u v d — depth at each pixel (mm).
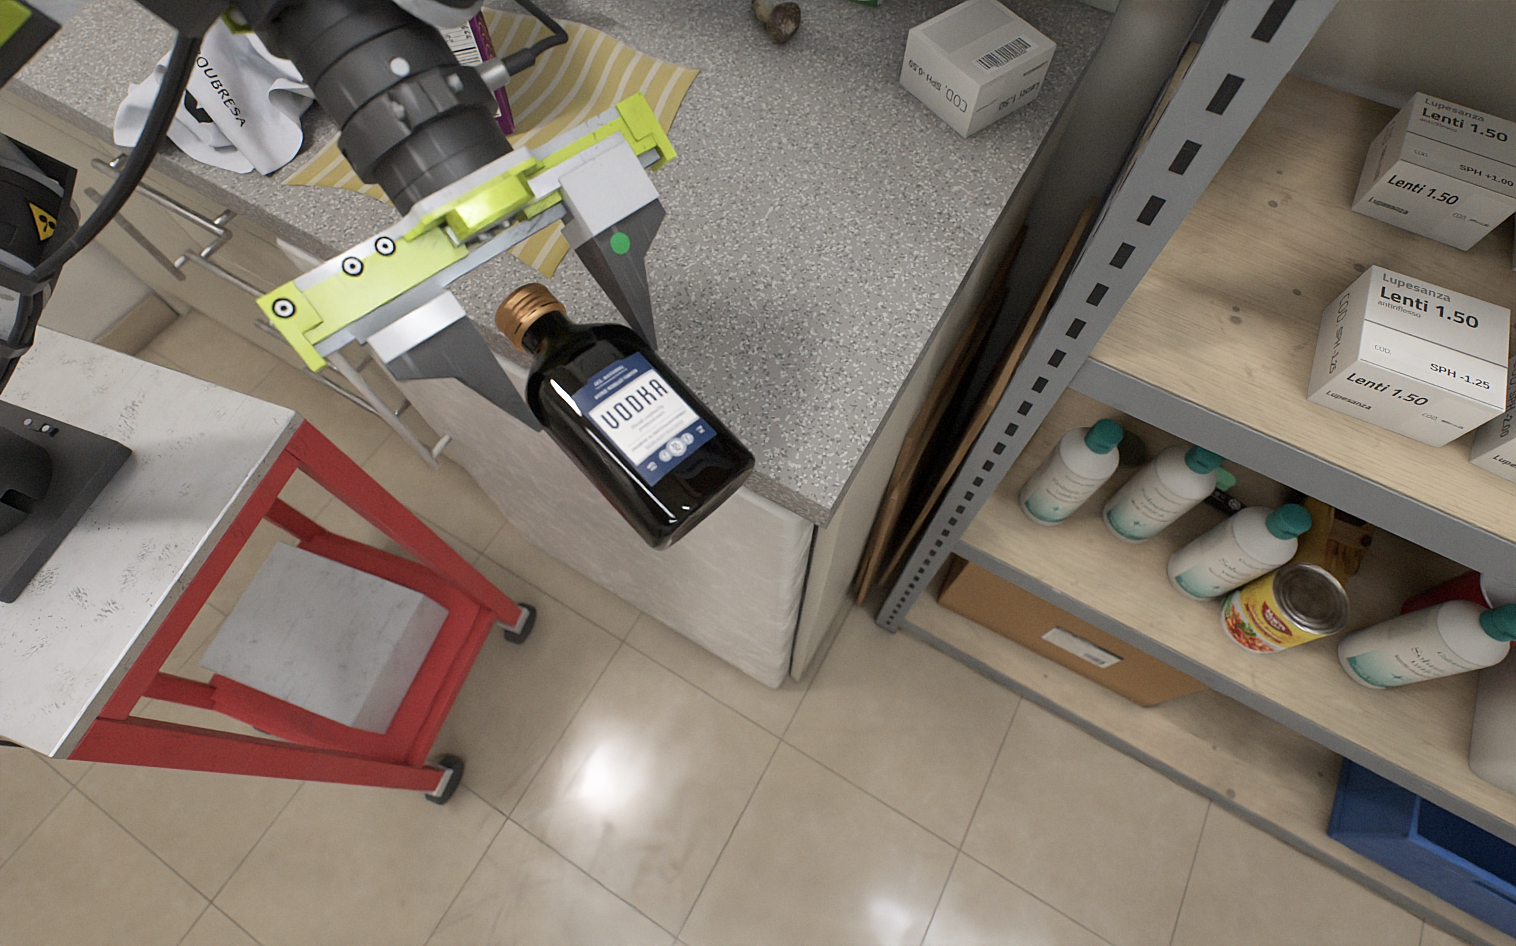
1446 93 643
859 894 1170
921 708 1294
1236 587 824
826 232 600
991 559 901
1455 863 951
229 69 606
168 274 1346
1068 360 557
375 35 280
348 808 1228
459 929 1152
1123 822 1214
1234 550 762
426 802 1232
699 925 1153
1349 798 1104
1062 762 1254
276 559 1084
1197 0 684
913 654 1335
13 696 549
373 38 281
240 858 1197
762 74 685
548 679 1318
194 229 969
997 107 639
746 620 922
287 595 1061
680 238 598
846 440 516
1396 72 650
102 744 568
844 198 616
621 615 1369
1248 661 840
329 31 276
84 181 1086
